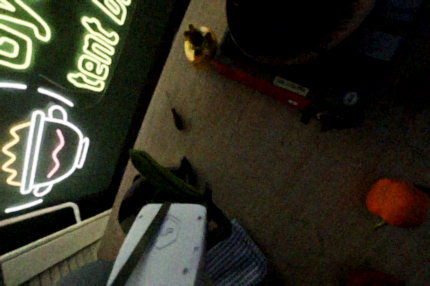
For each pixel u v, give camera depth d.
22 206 0.846
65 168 0.971
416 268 0.264
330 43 0.216
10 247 0.874
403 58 0.269
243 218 0.409
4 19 0.503
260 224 0.390
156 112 0.533
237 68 0.324
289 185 0.360
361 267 0.300
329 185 0.325
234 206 0.419
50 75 0.688
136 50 1.003
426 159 0.258
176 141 0.498
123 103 1.125
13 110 0.634
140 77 1.141
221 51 0.337
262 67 0.301
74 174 1.049
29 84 0.640
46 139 0.799
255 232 0.395
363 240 0.299
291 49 0.285
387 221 0.241
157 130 0.533
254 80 0.322
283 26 0.275
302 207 0.348
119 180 1.536
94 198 1.336
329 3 0.257
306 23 0.326
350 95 0.238
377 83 0.224
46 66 0.661
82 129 0.949
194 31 0.346
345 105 0.242
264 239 0.386
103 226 0.839
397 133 0.275
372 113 0.291
